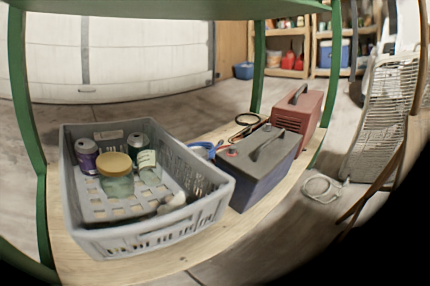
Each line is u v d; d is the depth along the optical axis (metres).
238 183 0.192
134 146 0.363
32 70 1.131
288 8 0.297
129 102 1.461
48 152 0.542
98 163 0.256
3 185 0.183
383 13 0.723
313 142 0.294
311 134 0.310
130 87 1.501
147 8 0.269
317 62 1.620
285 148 0.220
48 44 1.241
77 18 1.393
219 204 0.143
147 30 1.668
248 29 2.363
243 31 2.388
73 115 1.048
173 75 1.719
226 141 0.489
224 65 2.127
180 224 0.108
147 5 0.237
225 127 0.599
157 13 0.348
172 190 0.260
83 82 1.319
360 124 0.184
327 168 0.226
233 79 2.074
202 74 1.886
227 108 1.233
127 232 0.073
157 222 0.094
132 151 0.361
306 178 0.249
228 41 2.212
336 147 0.309
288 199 0.192
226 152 0.271
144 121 0.457
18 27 0.331
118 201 0.215
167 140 0.361
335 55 0.396
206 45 1.961
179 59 1.778
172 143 0.340
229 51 2.199
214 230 0.109
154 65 1.644
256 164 0.205
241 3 0.222
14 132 0.586
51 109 1.055
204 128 0.957
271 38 2.409
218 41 2.127
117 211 0.178
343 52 1.101
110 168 0.246
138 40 1.613
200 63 1.893
